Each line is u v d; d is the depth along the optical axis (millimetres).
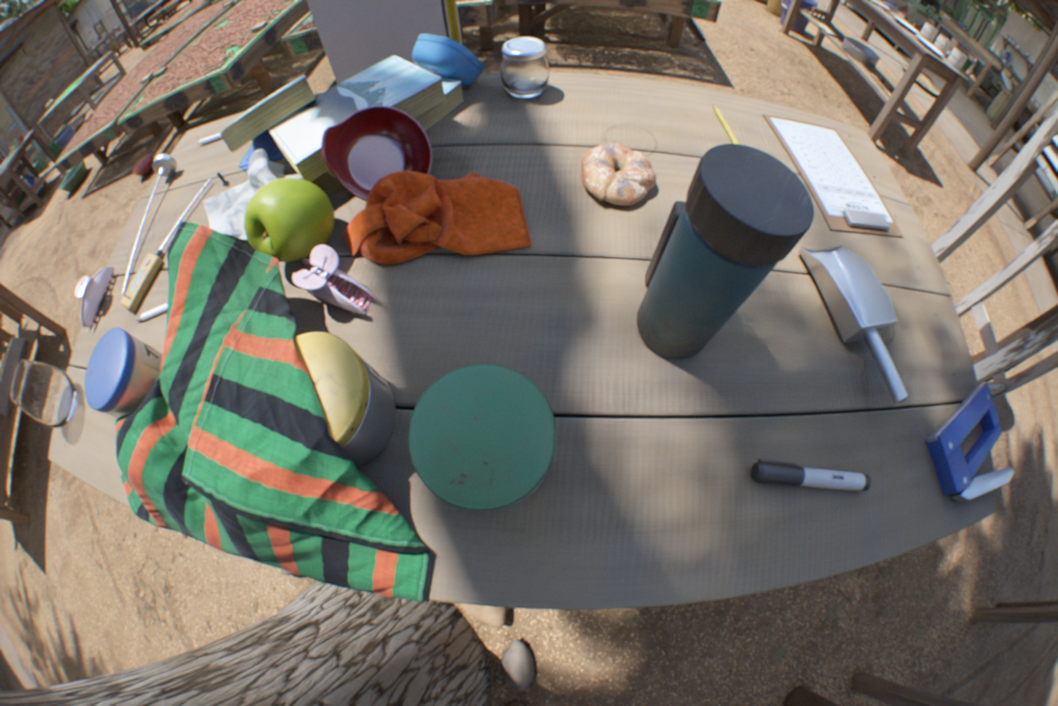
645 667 839
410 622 730
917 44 1092
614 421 328
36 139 1552
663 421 327
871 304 354
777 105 534
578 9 2307
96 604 736
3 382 870
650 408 333
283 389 250
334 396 255
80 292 345
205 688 245
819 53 2314
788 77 2018
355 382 260
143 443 235
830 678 752
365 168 411
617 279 384
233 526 230
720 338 359
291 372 254
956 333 360
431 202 384
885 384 335
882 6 1325
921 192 1628
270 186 319
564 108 499
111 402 254
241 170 476
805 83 2010
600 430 325
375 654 551
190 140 538
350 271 391
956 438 281
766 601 894
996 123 2385
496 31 2124
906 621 785
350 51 982
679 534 289
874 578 877
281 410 246
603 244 401
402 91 416
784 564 272
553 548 287
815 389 336
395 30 980
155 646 734
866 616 826
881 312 340
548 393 339
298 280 330
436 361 350
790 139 487
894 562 888
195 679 249
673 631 880
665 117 496
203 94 1497
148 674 207
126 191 1714
